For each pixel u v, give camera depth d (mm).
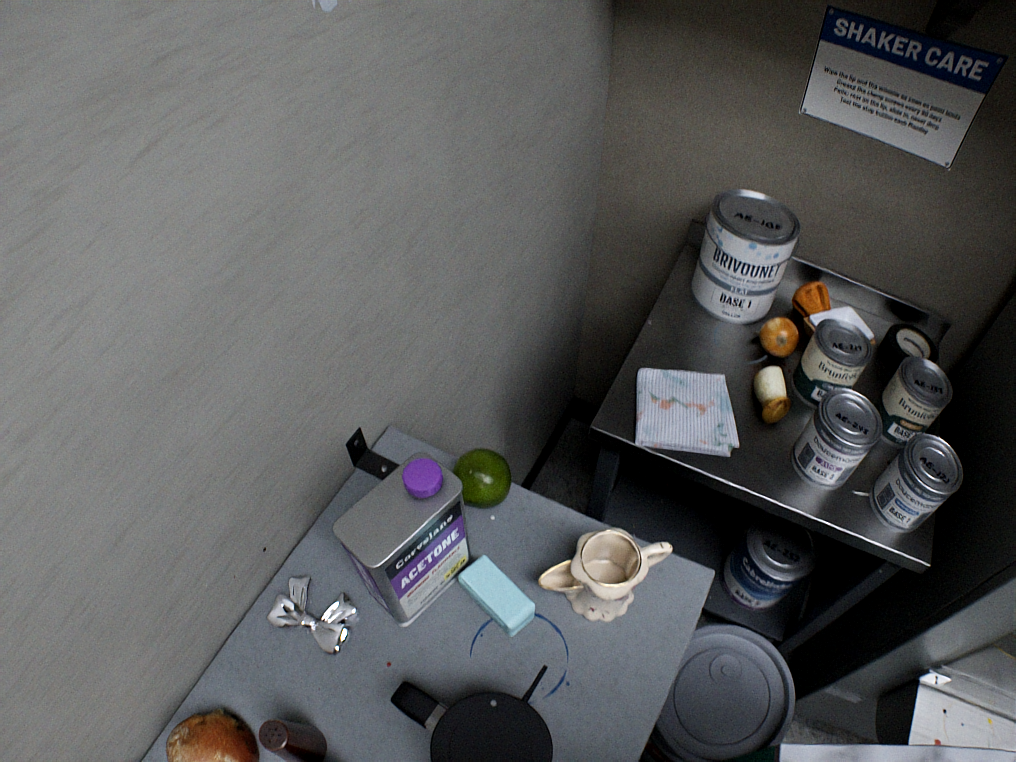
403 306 722
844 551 1373
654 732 1049
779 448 906
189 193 377
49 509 348
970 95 735
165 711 537
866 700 1052
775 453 900
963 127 774
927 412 820
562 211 1116
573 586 593
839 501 841
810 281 1138
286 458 614
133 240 349
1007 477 712
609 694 574
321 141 479
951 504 874
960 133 784
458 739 460
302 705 564
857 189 966
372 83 503
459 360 942
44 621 363
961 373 1014
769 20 832
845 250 1068
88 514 385
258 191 439
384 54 498
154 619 489
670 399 956
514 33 687
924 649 816
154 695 514
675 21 916
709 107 1010
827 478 833
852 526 813
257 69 381
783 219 980
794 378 979
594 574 655
